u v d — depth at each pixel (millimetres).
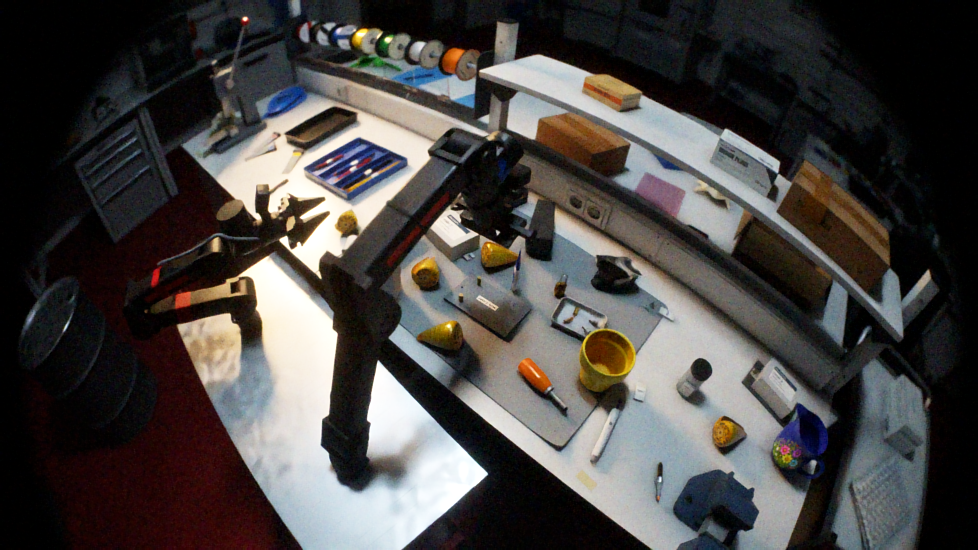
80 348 1088
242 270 2025
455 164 517
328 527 714
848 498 761
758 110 3836
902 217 1964
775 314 858
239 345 905
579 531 1529
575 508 1579
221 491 1473
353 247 493
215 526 1389
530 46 4393
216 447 1572
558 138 1187
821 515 923
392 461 797
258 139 1296
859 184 1958
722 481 668
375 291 485
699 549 543
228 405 822
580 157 1159
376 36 1142
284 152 1238
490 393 814
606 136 1185
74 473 1343
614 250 1055
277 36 2240
